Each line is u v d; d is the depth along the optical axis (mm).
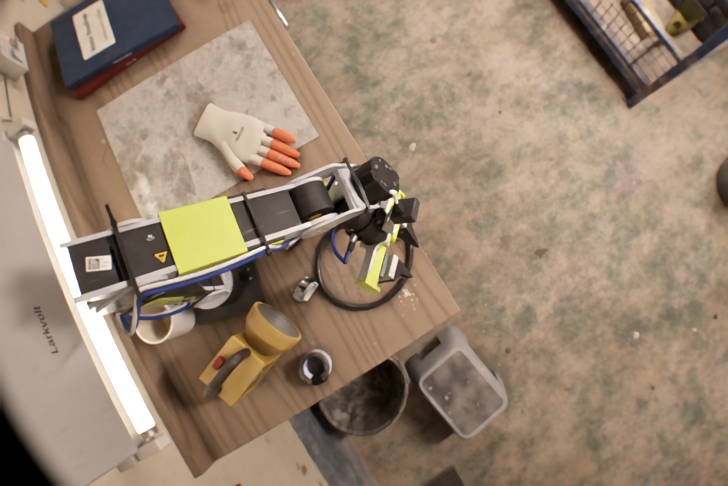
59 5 1166
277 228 466
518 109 1829
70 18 858
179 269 388
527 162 1784
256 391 756
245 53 883
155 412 685
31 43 866
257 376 710
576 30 1912
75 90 844
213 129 818
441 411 1384
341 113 1811
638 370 1624
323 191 512
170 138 844
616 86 1861
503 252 1709
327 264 804
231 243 427
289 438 1110
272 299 789
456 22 1906
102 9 861
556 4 1937
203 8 907
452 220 1730
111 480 499
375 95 1830
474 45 1885
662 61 1728
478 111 1824
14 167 510
